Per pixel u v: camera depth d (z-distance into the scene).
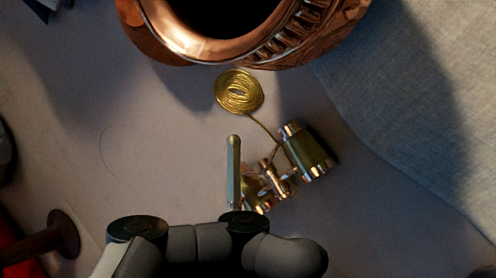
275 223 0.399
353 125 0.334
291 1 0.201
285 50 0.243
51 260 0.714
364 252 0.354
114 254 0.106
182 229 0.118
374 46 0.313
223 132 0.410
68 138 0.557
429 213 0.318
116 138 0.502
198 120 0.425
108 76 0.486
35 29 0.545
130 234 0.113
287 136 0.341
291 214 0.387
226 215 0.128
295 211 0.384
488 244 0.299
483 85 0.279
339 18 0.232
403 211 0.328
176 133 0.446
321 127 0.352
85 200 0.566
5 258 0.590
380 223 0.341
